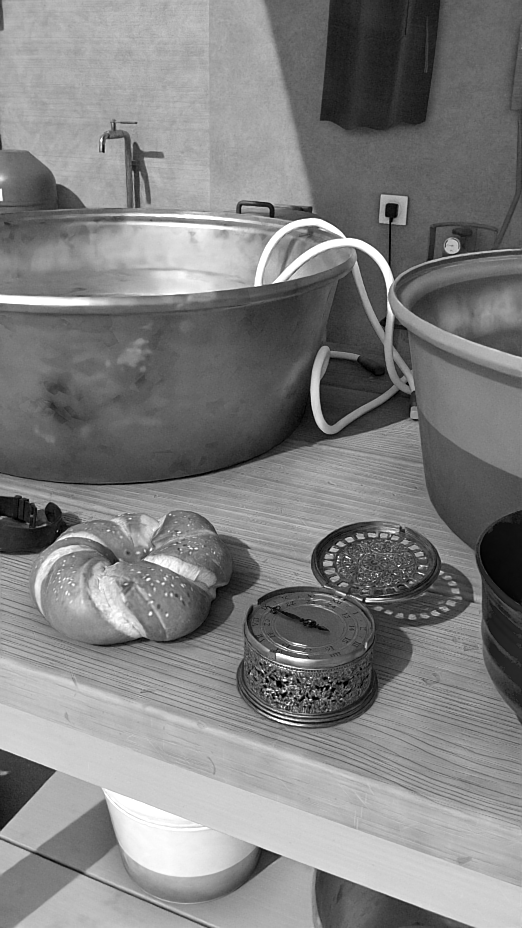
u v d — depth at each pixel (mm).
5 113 3045
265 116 2669
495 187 2470
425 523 563
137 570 435
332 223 2705
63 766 505
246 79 2651
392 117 2454
